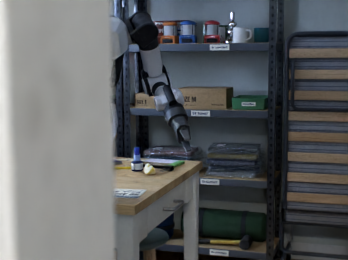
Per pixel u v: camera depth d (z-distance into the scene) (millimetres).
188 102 3261
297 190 3090
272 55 3063
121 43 2663
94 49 300
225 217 3378
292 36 2985
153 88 2831
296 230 3446
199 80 3509
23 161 240
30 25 242
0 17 226
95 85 302
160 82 2835
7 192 234
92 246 304
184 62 3522
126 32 2683
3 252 238
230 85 3459
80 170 288
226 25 3344
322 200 3042
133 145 3676
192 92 3243
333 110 2955
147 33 2713
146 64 2830
